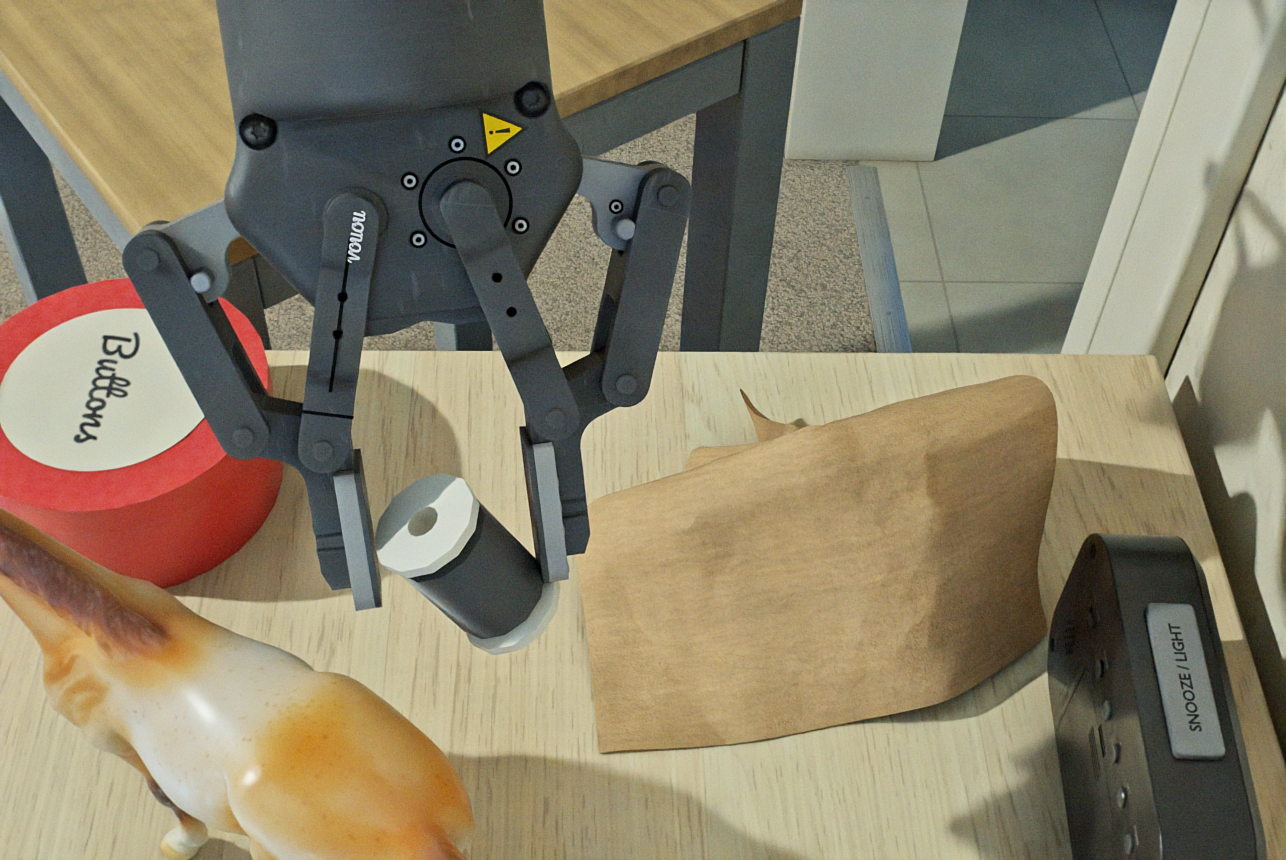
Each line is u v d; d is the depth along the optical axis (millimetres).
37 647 538
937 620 520
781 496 516
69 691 407
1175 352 675
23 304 1681
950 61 1768
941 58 1765
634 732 522
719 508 524
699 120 870
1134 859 435
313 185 356
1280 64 554
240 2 332
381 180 358
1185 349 663
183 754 388
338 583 387
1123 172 696
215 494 540
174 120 716
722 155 867
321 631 547
